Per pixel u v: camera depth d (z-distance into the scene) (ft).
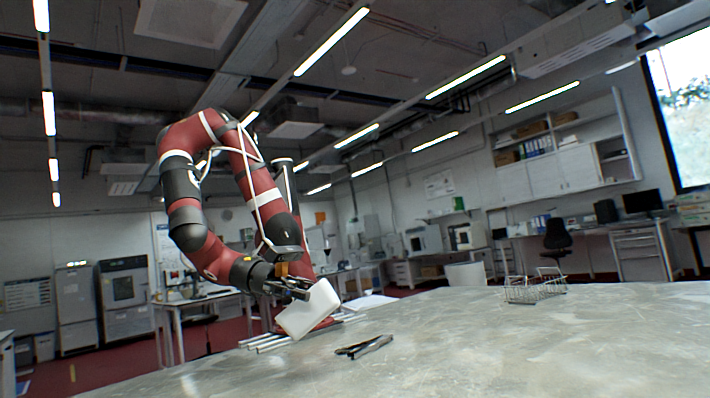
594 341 2.540
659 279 16.772
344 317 4.671
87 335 23.567
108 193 25.440
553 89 18.223
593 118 19.954
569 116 20.499
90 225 26.596
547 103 22.311
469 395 2.034
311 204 38.079
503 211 24.915
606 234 20.266
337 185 39.439
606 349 2.361
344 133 25.381
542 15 16.209
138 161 20.284
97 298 26.023
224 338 21.098
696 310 2.831
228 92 14.381
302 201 37.361
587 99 20.180
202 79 13.785
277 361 3.347
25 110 15.282
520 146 22.662
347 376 2.657
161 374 3.540
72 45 13.146
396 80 20.453
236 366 3.400
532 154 22.136
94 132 20.768
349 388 2.422
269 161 32.838
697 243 17.181
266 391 2.616
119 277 24.586
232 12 9.348
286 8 10.081
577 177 20.274
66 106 16.090
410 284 28.736
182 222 2.793
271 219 3.640
